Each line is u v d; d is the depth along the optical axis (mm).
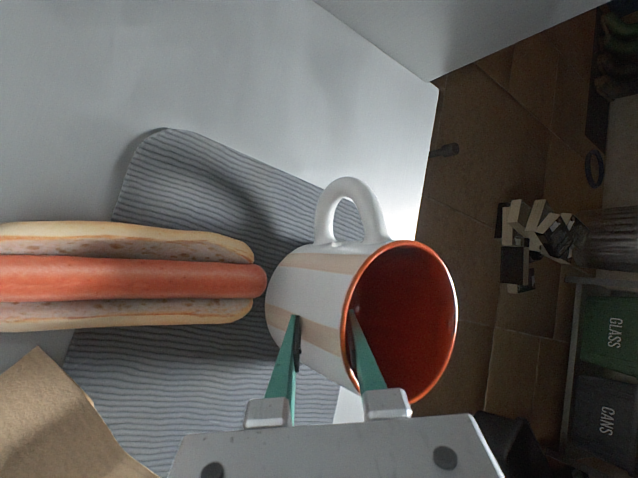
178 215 206
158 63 204
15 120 169
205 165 215
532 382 1862
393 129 305
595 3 217
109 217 190
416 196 320
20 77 170
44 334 174
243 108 231
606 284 1898
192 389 209
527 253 1635
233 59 228
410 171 316
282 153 247
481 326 1617
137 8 198
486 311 1638
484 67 1647
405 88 313
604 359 1867
